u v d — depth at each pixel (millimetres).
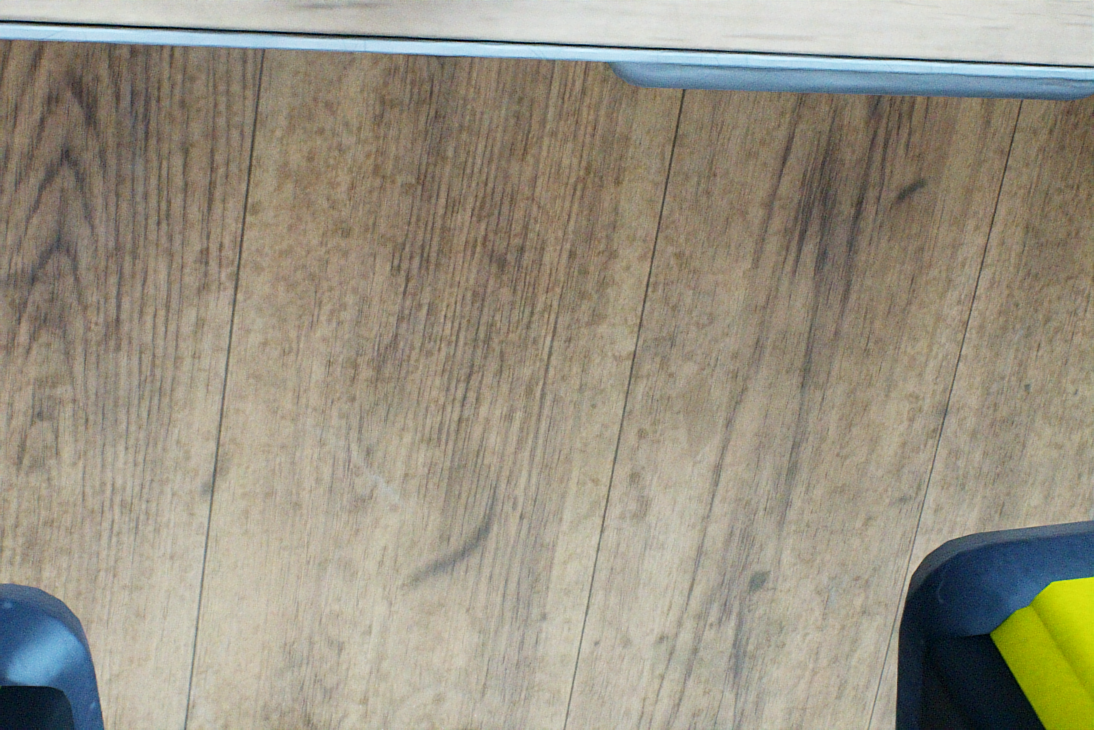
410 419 1112
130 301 1004
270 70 995
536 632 1214
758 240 1185
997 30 341
